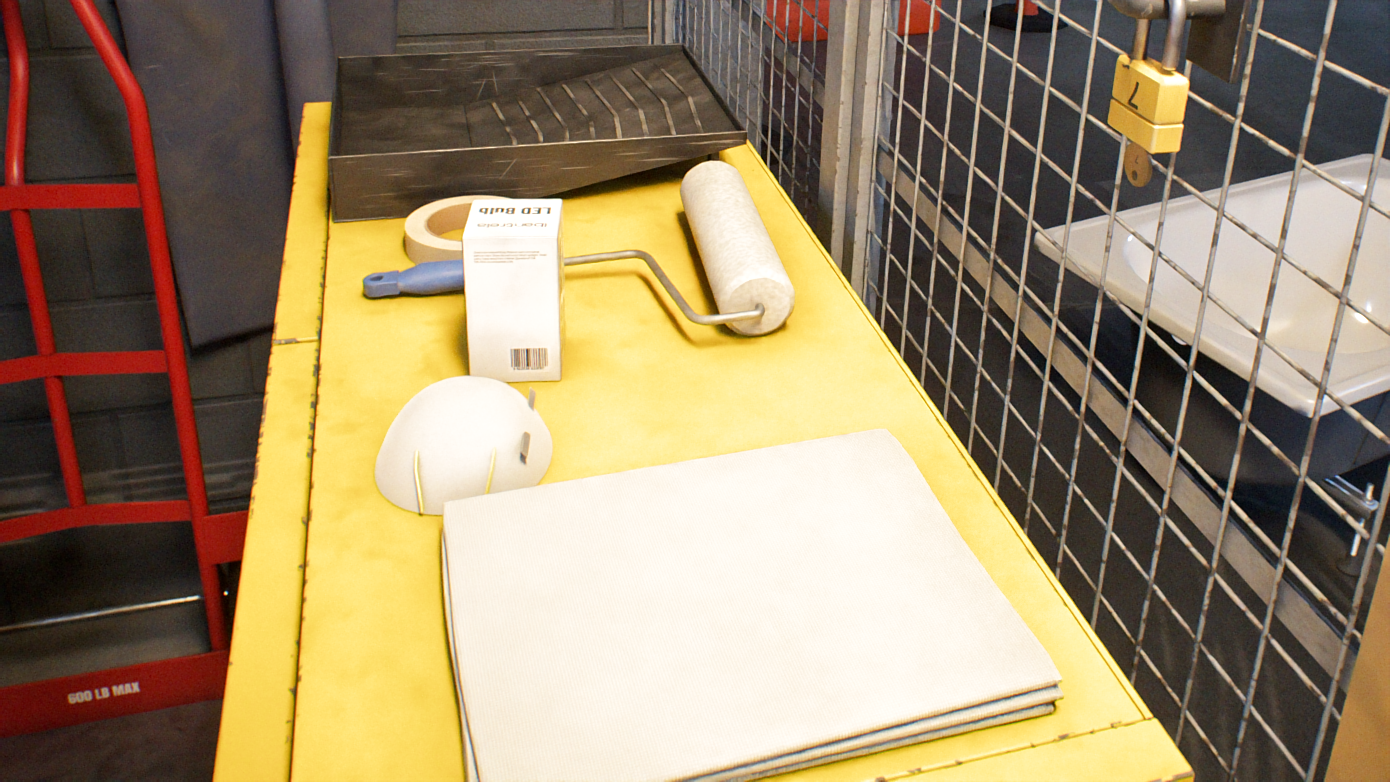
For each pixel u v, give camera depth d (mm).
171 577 2211
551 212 933
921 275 3566
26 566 2121
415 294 1048
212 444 2143
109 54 1657
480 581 706
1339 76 5525
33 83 1849
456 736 640
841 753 636
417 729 642
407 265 1094
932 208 1088
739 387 949
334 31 1931
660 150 1232
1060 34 5872
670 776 596
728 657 665
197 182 1932
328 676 670
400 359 957
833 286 1104
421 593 731
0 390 1999
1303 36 6084
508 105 1428
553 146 1197
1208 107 701
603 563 726
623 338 1003
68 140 1893
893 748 649
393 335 987
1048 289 3533
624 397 927
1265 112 5027
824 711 636
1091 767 645
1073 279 3598
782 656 668
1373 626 508
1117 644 2286
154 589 2210
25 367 1792
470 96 1447
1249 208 2803
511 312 914
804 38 5518
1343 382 2084
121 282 1995
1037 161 890
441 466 797
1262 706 2170
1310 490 2745
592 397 925
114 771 1910
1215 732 2112
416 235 1095
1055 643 724
